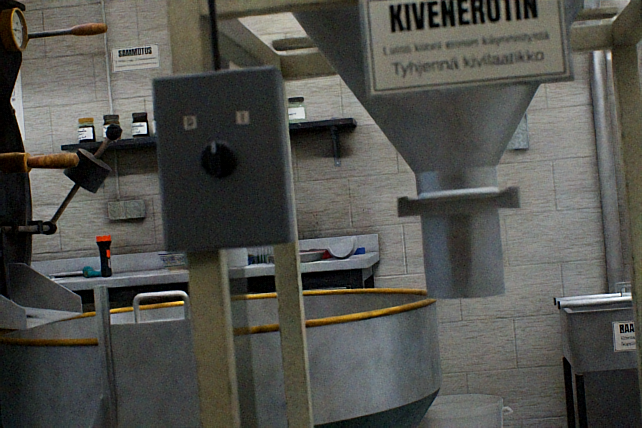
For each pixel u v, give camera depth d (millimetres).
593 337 3810
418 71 1162
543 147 4428
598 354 3808
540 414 4431
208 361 1189
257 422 1986
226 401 1187
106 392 1980
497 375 4450
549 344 4427
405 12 1164
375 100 1407
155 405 1985
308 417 1751
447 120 1372
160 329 1983
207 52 1212
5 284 2600
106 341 1988
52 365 2066
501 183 4447
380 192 4502
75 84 4647
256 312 2900
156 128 1152
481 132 1386
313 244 4508
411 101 1371
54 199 4658
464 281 1409
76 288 4007
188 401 1978
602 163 4330
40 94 4664
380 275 4503
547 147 4426
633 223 1694
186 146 1148
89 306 4641
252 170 1140
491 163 1424
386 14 1166
